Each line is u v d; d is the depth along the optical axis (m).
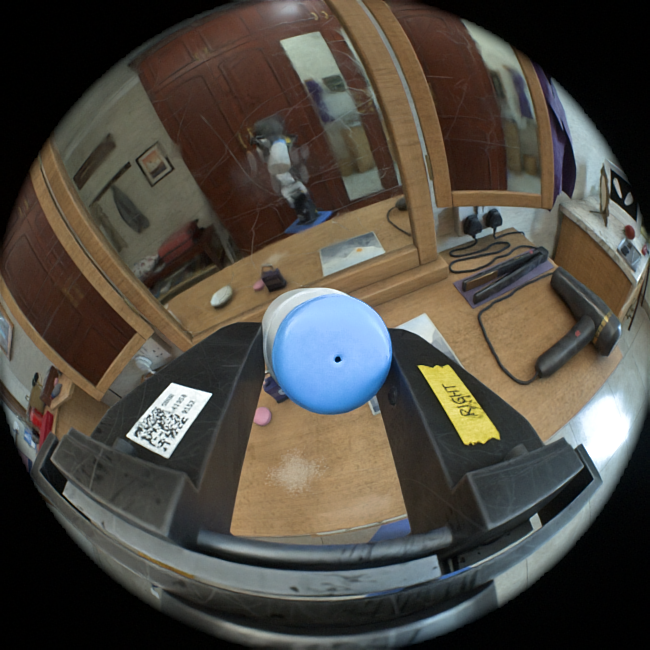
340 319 0.074
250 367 0.079
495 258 0.510
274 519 0.330
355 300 0.077
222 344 0.080
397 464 0.066
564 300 0.354
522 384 0.329
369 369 0.076
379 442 0.372
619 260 0.285
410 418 0.062
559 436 0.677
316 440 0.409
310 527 0.307
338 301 0.075
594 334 0.255
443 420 0.054
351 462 0.365
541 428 0.267
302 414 0.451
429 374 0.071
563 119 0.205
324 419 0.431
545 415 0.275
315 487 0.354
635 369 0.472
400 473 0.062
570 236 0.522
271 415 0.470
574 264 0.553
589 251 0.442
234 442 0.059
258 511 0.346
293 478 0.374
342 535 0.810
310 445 0.407
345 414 0.424
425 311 0.500
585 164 0.352
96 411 0.719
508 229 0.561
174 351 0.680
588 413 0.630
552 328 0.354
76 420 0.576
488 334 0.413
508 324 0.406
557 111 0.188
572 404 0.254
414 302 0.525
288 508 0.339
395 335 0.095
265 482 0.382
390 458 0.348
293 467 0.388
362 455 0.367
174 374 0.063
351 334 0.074
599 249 0.383
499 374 0.360
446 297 0.502
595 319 0.253
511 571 0.341
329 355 0.073
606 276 0.383
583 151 0.310
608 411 0.535
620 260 0.279
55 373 0.535
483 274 0.464
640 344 0.491
